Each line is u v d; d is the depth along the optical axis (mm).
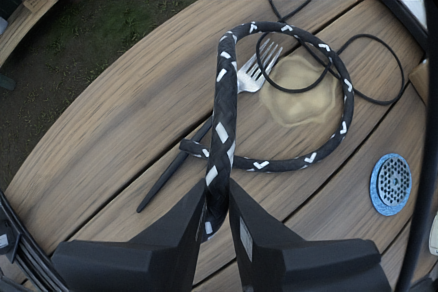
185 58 245
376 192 210
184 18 251
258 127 230
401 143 215
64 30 1293
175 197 229
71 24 1293
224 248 220
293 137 226
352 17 235
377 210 208
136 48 252
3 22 1056
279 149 226
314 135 225
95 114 247
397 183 203
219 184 109
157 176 233
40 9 1077
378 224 209
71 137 247
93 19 1275
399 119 218
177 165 224
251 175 226
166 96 242
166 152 249
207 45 244
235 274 218
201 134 223
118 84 248
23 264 215
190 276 90
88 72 1225
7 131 1255
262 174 225
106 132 243
